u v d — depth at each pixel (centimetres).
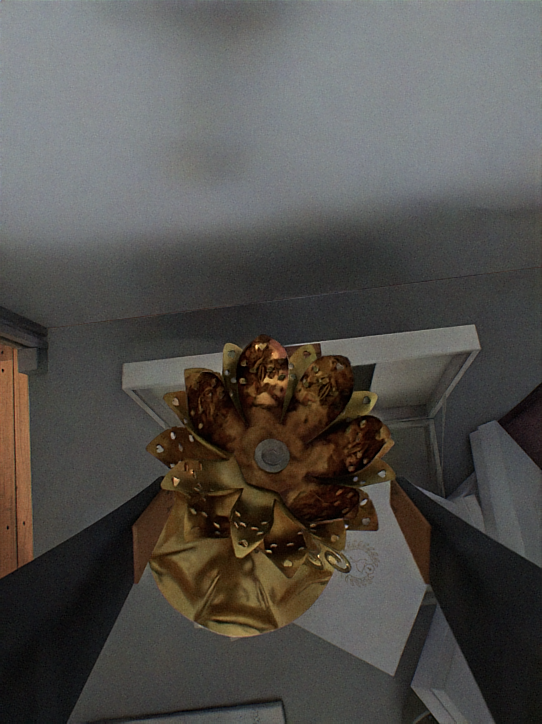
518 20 26.5
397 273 64.2
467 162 39.9
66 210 39.9
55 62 25.6
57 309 62.4
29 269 49.9
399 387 51.9
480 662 9.6
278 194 41.3
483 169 41.2
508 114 34.4
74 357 68.6
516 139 37.5
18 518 141.4
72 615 9.1
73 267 50.7
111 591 11.2
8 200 37.5
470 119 34.4
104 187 37.3
